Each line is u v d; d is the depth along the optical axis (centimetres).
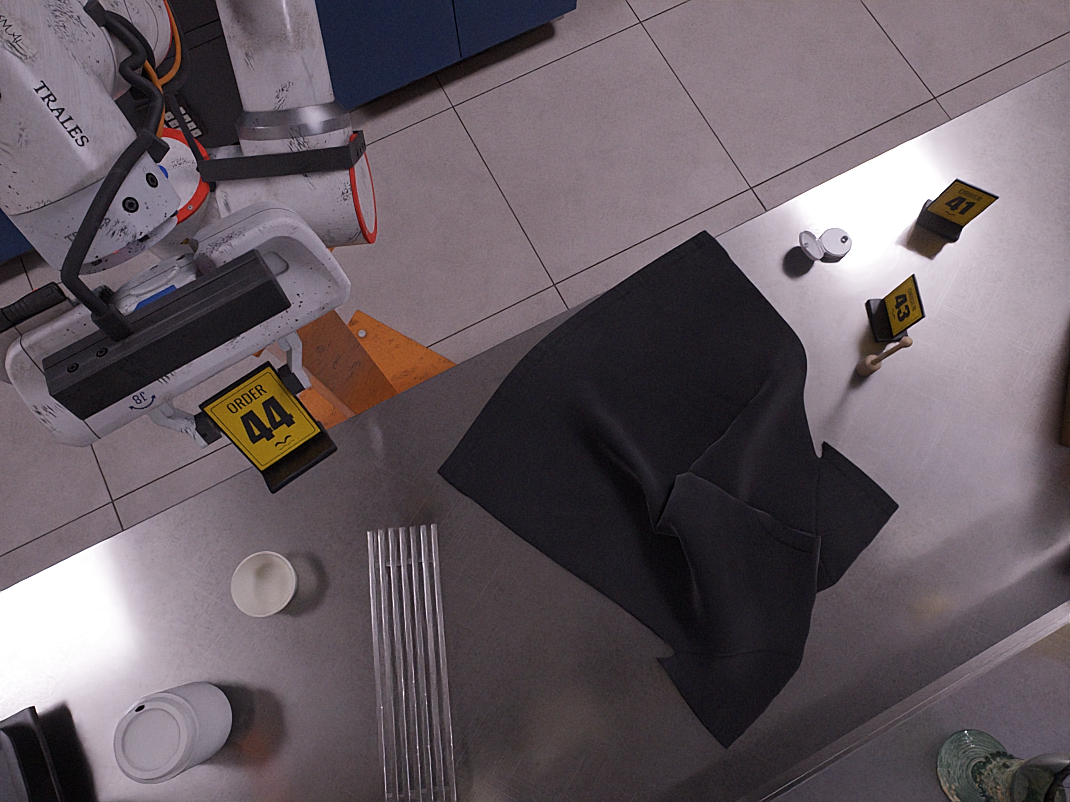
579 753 78.4
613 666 80.7
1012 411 88.0
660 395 87.9
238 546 83.9
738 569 81.4
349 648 81.1
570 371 88.7
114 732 78.9
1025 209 94.8
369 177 83.5
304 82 71.2
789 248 93.3
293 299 46.7
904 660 80.9
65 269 34.5
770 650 80.6
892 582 83.0
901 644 81.3
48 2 36.6
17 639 81.3
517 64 205.6
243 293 38.7
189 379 45.9
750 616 80.3
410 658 79.1
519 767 78.1
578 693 80.0
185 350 39.0
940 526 84.5
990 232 93.9
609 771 78.0
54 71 35.3
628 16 209.6
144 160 39.8
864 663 80.8
